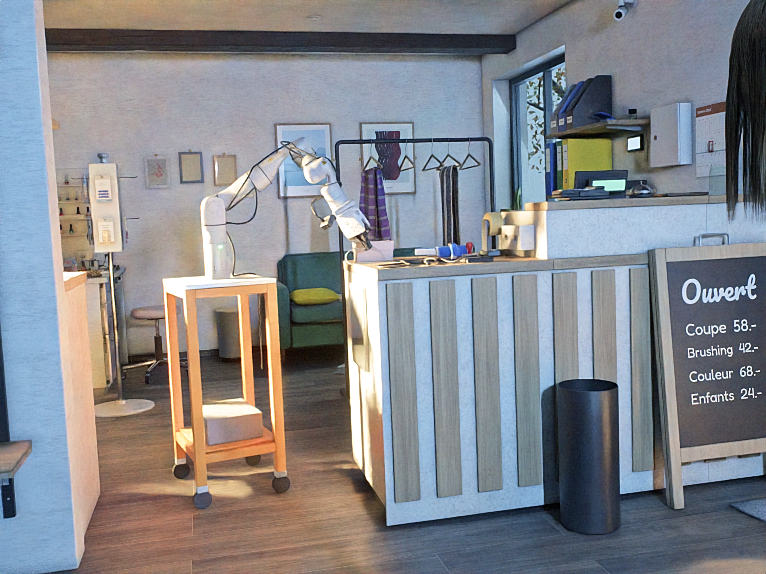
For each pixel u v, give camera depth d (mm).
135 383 5306
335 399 4593
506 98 6396
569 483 2567
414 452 2627
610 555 2389
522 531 2594
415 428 2622
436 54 6459
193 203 6121
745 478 3002
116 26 5126
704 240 2840
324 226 2798
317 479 3197
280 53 6167
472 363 2665
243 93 6148
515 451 2727
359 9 4958
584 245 2730
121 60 5921
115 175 4411
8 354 2355
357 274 2879
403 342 2590
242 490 3104
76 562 2446
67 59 5832
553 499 2775
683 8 3854
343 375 5282
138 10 4767
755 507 2696
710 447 2752
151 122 6004
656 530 2558
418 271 2584
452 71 6531
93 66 5878
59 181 5876
